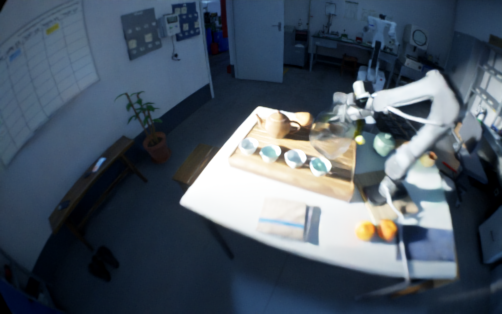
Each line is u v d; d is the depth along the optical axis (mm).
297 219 499
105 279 748
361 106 565
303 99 2659
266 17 2401
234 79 3315
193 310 782
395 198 519
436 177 594
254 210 537
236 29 2654
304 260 1054
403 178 484
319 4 3152
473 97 1634
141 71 1437
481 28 999
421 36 2235
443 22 2005
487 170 1071
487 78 1215
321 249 441
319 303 833
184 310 772
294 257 1073
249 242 1156
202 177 629
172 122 2085
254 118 905
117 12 900
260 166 608
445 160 1676
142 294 790
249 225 500
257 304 846
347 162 615
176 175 1007
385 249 416
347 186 539
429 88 301
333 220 504
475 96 1598
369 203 522
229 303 843
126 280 832
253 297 879
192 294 861
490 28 755
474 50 1200
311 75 3495
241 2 2302
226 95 2785
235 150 669
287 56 3748
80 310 480
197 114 2379
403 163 432
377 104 507
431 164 609
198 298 847
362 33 2719
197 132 2072
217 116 2321
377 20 2287
